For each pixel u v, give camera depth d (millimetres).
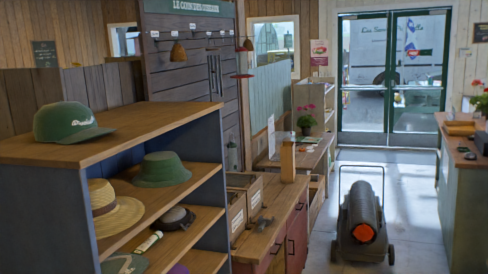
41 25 6457
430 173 5410
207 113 1692
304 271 3324
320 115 4738
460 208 3000
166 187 1622
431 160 5917
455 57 5969
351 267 3347
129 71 2034
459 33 5877
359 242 3141
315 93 4694
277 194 2827
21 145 1212
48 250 1145
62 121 1207
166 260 1509
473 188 2936
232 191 2327
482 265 3048
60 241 1121
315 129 4799
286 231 2646
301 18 6554
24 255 1184
